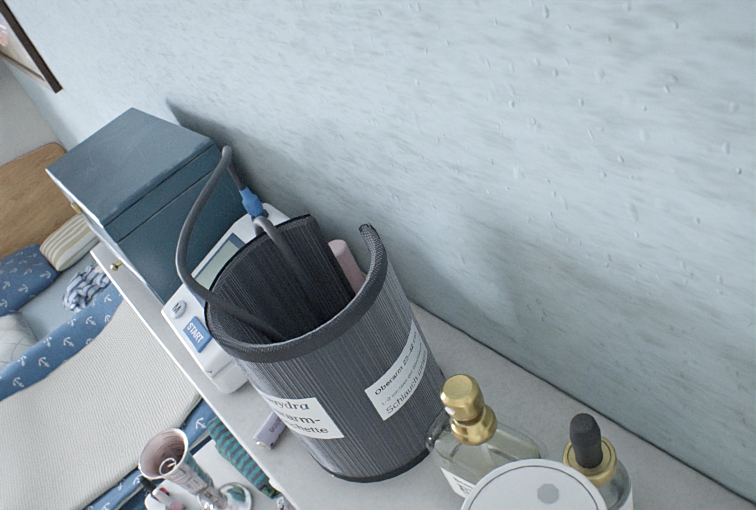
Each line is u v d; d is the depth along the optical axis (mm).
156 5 466
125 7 535
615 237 240
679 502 298
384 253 313
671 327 249
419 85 273
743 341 219
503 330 382
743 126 162
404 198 364
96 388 1835
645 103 184
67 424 1762
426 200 344
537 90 218
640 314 260
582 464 255
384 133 328
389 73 284
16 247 2804
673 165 192
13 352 2108
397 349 320
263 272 362
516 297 339
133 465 1517
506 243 309
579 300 291
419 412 350
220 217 558
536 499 158
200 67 486
